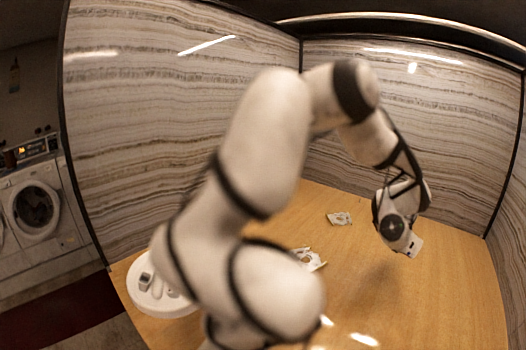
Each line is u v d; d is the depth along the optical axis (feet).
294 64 3.828
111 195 1.883
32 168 3.098
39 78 3.841
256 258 0.710
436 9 2.893
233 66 2.710
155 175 2.286
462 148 2.405
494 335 0.735
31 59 3.225
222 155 0.796
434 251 2.287
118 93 1.654
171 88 2.118
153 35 1.694
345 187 4.189
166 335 1.348
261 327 0.546
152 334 1.323
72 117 1.339
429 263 2.088
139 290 1.702
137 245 2.269
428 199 1.419
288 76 0.817
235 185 0.718
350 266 2.242
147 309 1.472
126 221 2.093
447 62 2.132
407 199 1.515
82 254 4.729
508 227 1.541
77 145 1.457
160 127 2.170
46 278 3.601
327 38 3.385
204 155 2.804
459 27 1.293
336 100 0.876
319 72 0.929
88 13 1.036
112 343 2.846
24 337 1.549
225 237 0.815
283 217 3.275
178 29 1.883
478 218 2.368
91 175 1.650
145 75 1.817
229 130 0.833
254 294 0.602
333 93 0.867
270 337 0.565
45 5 1.746
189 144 2.560
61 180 3.906
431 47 2.224
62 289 3.619
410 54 2.534
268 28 2.965
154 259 0.798
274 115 0.755
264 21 2.765
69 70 1.153
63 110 1.207
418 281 1.851
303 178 4.825
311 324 0.593
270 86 0.793
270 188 0.727
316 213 3.400
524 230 1.093
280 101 0.770
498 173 1.958
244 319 0.577
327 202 3.765
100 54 1.343
